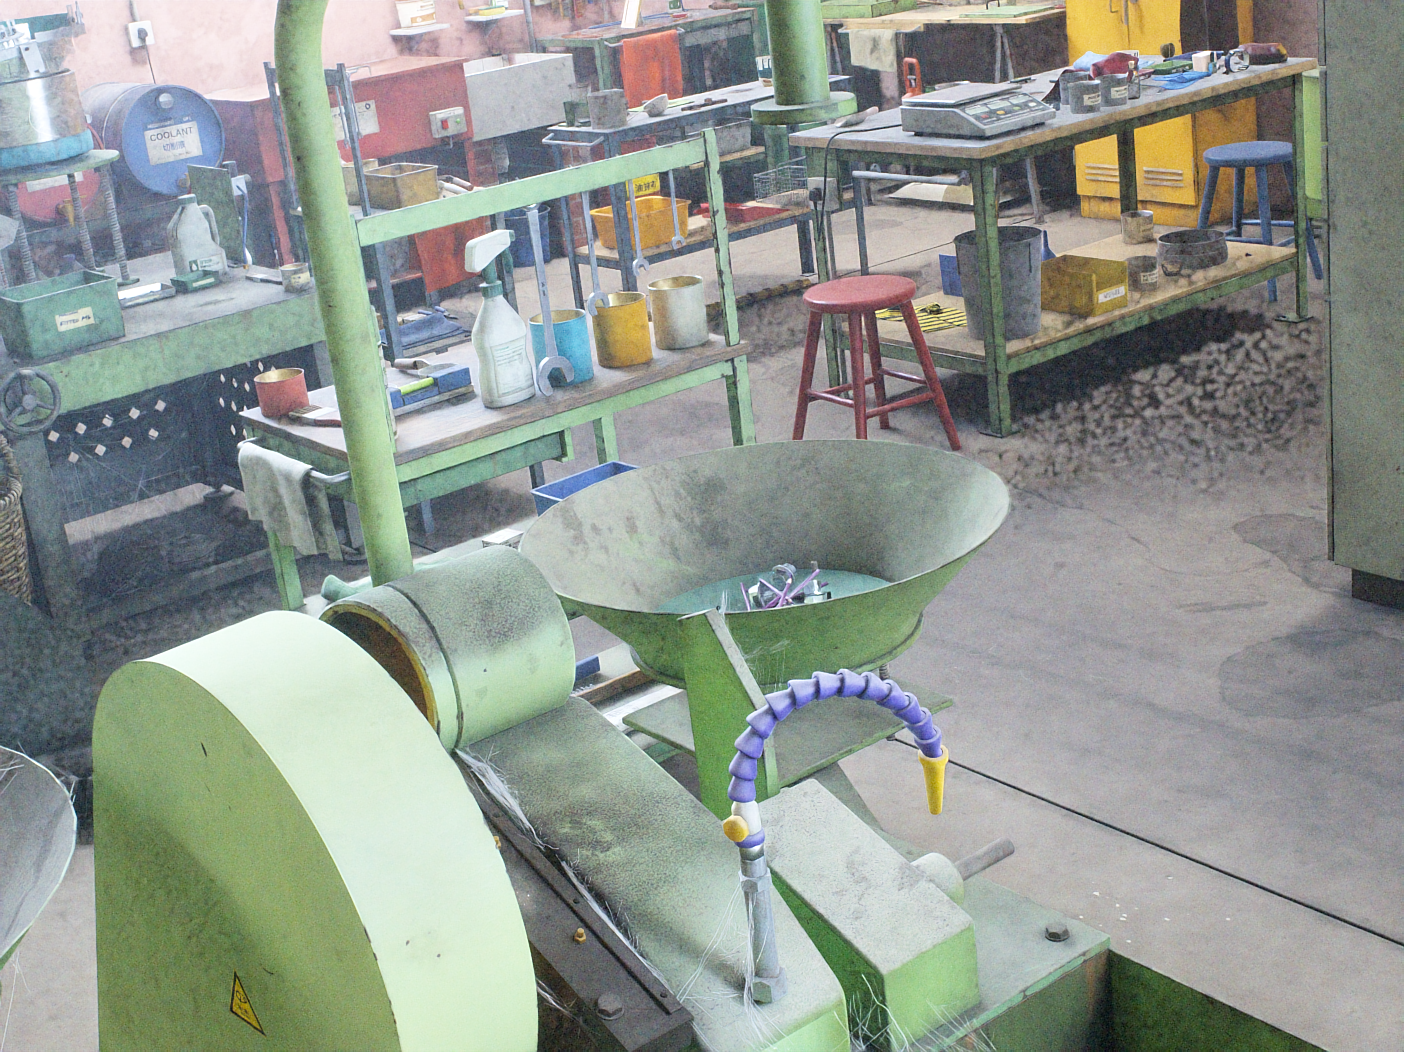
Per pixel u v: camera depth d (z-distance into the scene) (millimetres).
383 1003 1497
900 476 2743
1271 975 2755
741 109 6577
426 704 1810
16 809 1795
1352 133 3604
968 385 5698
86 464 5344
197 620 4641
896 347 5444
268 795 1535
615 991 1611
